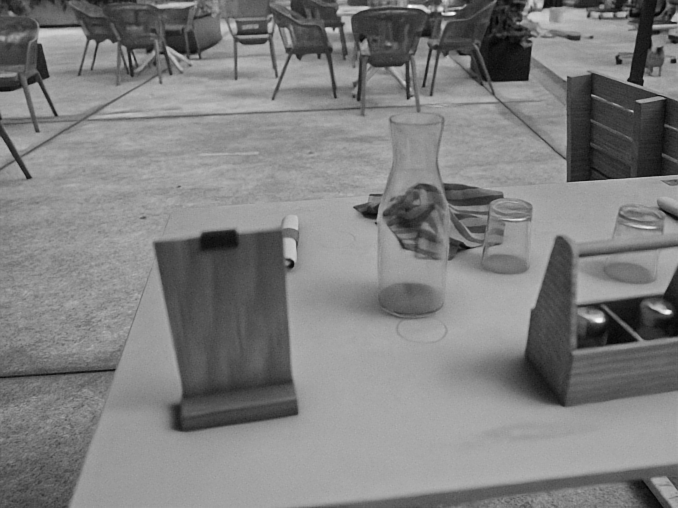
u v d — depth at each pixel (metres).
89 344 2.019
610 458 0.568
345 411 0.638
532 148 3.953
